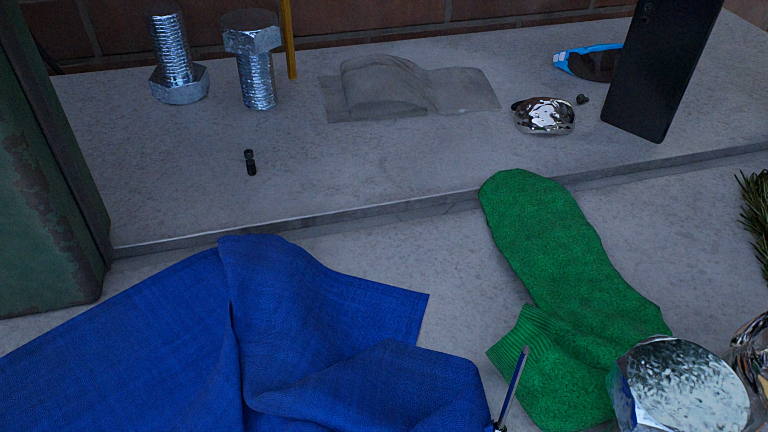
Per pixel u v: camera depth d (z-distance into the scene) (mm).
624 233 461
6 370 355
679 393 254
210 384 334
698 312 403
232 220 462
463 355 372
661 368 263
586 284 411
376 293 408
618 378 266
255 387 322
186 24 729
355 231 456
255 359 335
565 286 407
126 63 742
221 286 400
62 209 346
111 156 522
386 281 418
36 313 389
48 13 677
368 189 495
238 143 541
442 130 566
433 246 446
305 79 634
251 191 490
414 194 492
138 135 547
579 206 485
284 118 575
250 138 548
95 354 365
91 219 393
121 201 476
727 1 938
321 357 346
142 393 346
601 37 731
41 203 329
